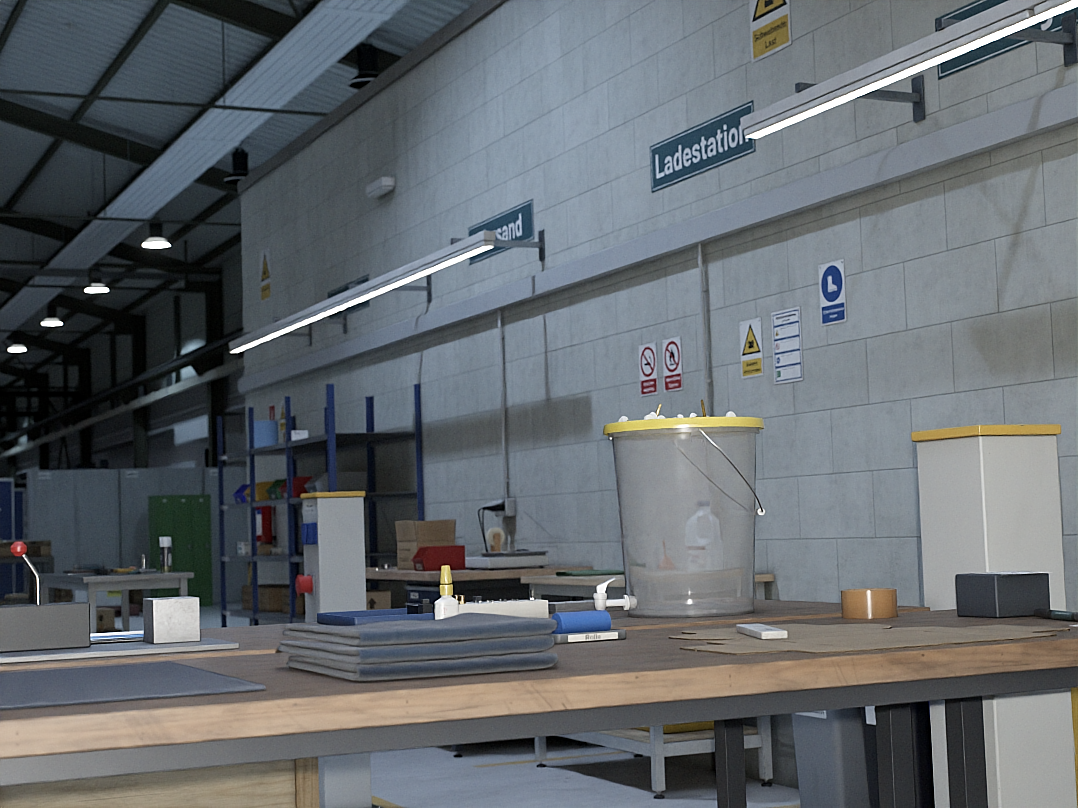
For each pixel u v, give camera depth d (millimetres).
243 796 5062
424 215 10545
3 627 2778
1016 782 3225
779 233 6928
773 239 6968
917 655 2299
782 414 6910
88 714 1834
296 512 12984
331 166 12215
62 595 25335
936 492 3373
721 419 3281
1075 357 5388
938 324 6006
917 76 6098
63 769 1861
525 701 2050
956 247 5916
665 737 6794
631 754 8013
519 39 9248
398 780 7436
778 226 6934
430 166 10451
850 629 2727
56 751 1816
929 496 3392
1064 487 5434
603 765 7679
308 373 12722
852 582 6475
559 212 8798
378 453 11319
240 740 1946
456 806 6683
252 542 11901
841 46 6534
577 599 8448
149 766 1900
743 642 2521
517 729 2092
